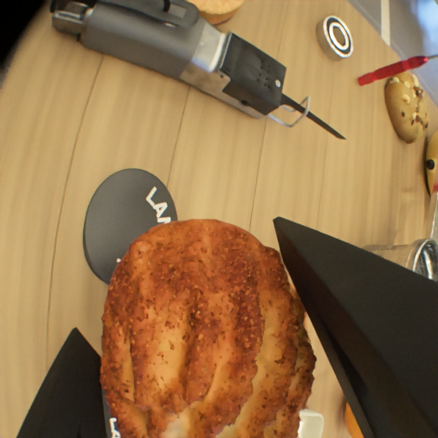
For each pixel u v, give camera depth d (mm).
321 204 322
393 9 1873
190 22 159
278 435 61
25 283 156
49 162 157
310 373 61
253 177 267
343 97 332
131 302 52
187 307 50
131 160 198
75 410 54
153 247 55
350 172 348
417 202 456
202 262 52
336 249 50
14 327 151
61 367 53
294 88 286
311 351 64
